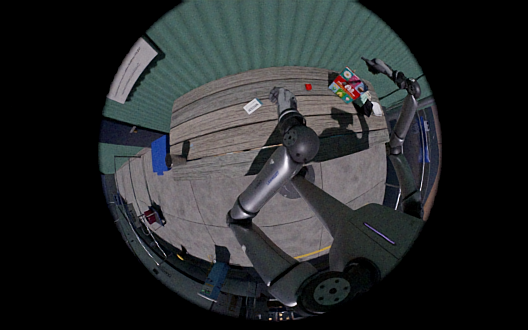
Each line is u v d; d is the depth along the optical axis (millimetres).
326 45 300
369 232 100
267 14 144
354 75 282
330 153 465
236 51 344
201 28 124
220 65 402
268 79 486
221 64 396
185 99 484
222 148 466
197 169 461
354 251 84
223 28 174
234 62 412
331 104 479
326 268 1189
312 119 474
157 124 671
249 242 171
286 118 200
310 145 158
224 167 462
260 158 464
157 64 148
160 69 194
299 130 166
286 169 180
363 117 478
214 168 461
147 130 590
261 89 483
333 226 265
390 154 241
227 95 481
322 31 211
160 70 199
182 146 467
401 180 146
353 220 172
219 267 944
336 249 146
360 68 407
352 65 411
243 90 483
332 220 290
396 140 190
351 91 378
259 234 201
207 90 485
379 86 524
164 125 761
